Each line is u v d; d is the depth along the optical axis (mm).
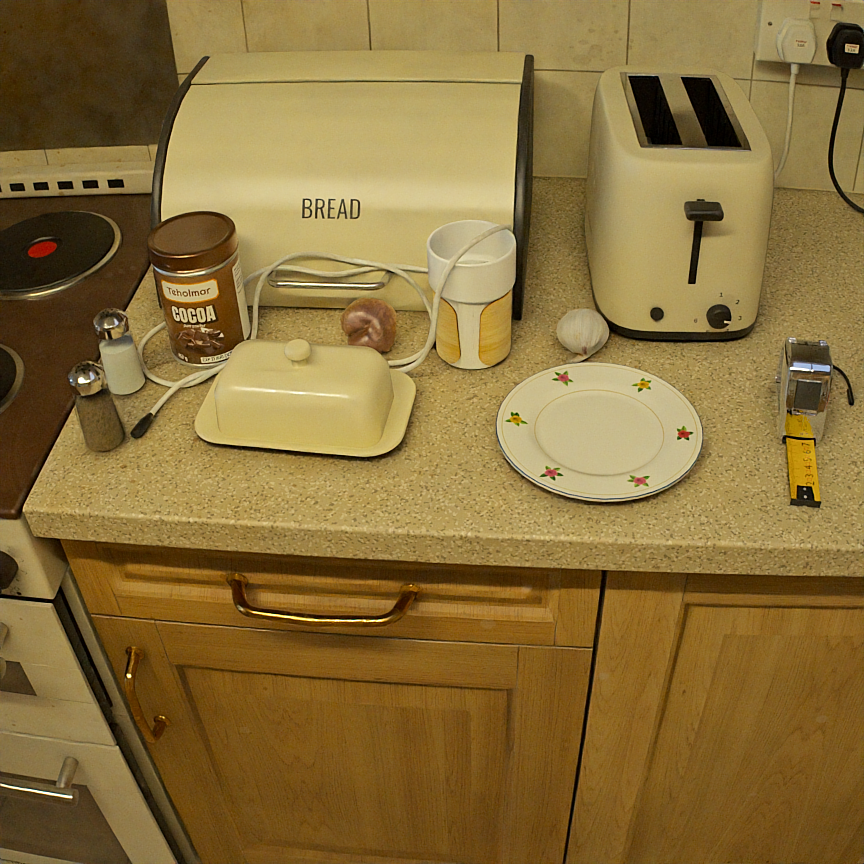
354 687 1066
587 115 1233
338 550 869
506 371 997
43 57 1238
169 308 984
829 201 1230
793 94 1132
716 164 905
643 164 913
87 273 1168
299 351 899
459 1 1155
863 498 849
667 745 1086
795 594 900
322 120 1051
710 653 969
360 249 1041
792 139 1218
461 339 976
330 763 1164
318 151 1039
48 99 1278
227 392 905
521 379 987
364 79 1091
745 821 1177
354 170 1031
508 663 1002
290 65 1129
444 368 1004
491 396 970
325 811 1245
